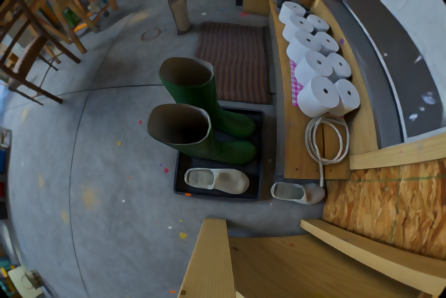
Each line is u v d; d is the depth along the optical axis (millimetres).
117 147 632
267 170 631
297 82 514
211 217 589
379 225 264
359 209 375
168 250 552
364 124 390
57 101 631
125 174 610
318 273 246
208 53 731
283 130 581
